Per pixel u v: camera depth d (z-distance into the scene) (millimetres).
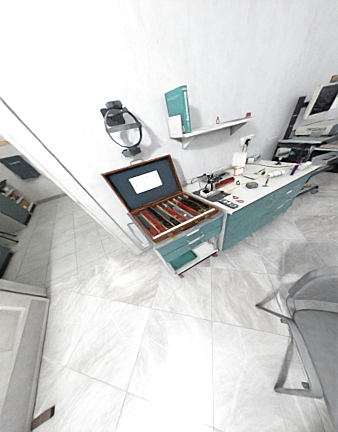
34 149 608
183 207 889
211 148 1121
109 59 566
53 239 2032
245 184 1049
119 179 829
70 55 514
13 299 997
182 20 601
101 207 958
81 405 735
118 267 1429
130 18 529
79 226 2209
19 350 847
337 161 2596
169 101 725
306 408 624
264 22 760
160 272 1303
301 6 803
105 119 601
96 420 689
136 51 590
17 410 696
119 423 671
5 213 2213
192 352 830
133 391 745
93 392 765
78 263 1565
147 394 729
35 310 1080
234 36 731
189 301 1060
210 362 785
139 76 643
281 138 1528
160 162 901
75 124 635
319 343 509
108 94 628
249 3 678
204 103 869
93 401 740
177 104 695
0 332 829
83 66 544
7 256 1813
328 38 1030
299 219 1562
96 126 677
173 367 793
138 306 1090
